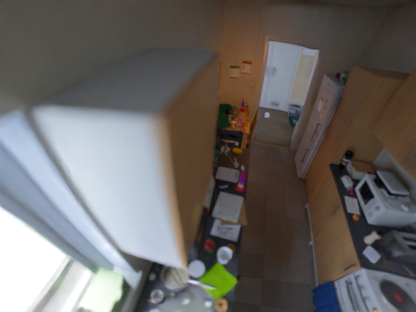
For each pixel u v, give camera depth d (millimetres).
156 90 367
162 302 1000
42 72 334
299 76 4311
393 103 1405
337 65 2470
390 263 1181
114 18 500
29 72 309
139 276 1002
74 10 368
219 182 1825
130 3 549
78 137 338
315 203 2294
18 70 291
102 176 406
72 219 630
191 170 545
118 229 607
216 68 673
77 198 508
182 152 421
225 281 1141
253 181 3056
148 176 364
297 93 4610
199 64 527
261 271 1982
